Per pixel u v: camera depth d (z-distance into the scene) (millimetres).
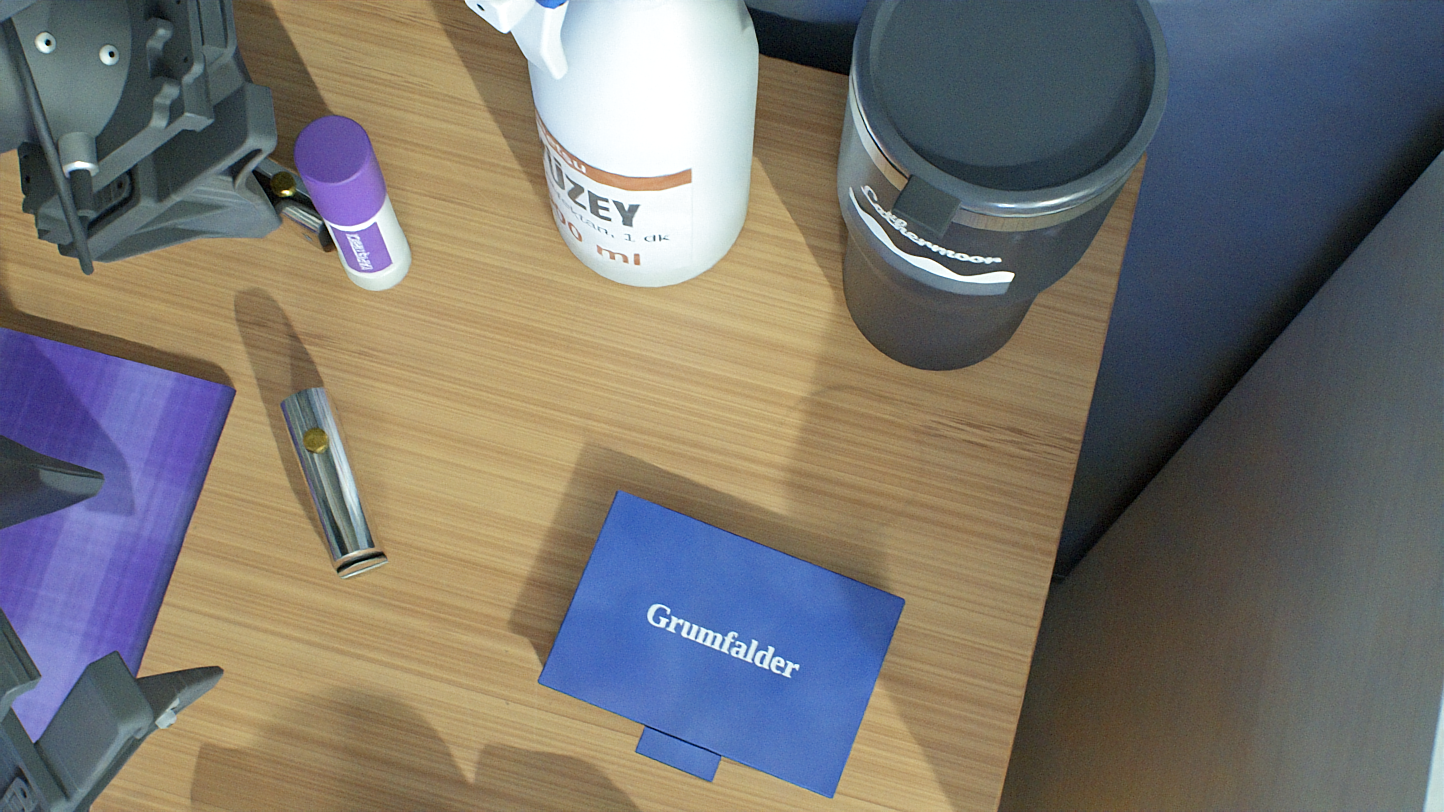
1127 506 1241
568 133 609
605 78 584
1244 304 901
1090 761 1052
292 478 698
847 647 668
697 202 650
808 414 706
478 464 700
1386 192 765
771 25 772
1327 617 662
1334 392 735
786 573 675
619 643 668
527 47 539
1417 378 631
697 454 701
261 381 708
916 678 679
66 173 606
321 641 681
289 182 697
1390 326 681
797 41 779
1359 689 605
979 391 709
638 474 699
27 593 679
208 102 597
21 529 685
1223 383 999
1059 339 715
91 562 682
